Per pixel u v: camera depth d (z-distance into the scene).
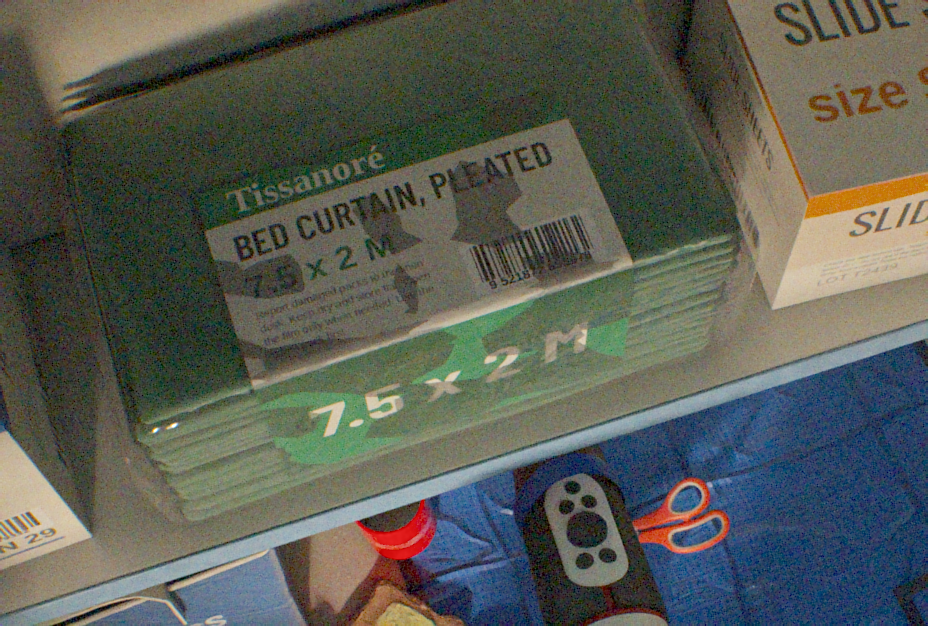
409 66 1.006
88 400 1.102
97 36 0.963
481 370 1.004
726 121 1.134
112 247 0.950
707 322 1.096
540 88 1.004
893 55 1.038
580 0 1.034
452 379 1.000
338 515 1.088
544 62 1.012
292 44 1.052
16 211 1.107
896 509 1.656
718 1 1.072
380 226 0.956
